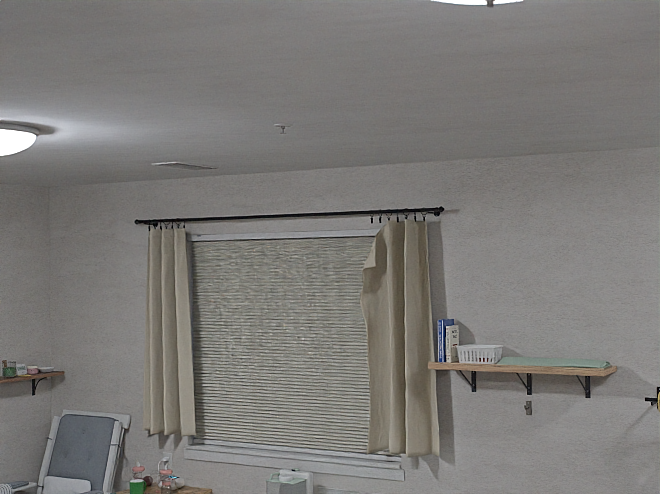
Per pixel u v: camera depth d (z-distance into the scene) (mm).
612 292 4800
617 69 2804
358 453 5505
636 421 4740
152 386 5931
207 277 6017
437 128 3978
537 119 3764
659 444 4689
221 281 5957
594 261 4843
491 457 5088
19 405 6328
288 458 5647
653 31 2345
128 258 6253
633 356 4750
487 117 3695
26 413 6377
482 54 2579
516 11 2142
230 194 5882
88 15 2129
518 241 5029
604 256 4820
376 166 5418
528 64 2717
